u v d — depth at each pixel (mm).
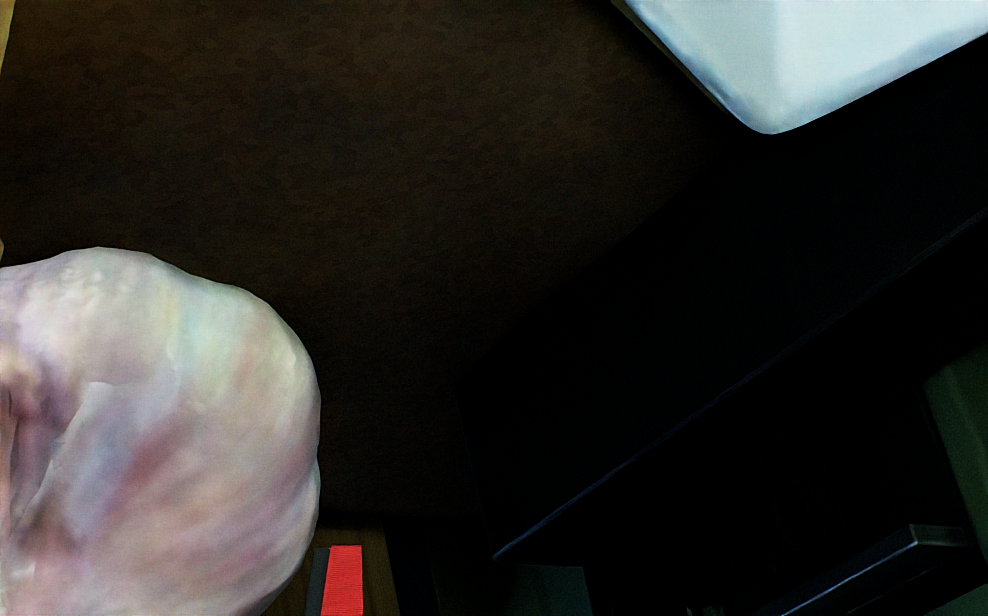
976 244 392
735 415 406
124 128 340
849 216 360
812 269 367
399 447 512
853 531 445
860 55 295
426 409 491
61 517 157
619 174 398
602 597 436
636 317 414
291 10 319
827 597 425
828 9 296
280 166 364
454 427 507
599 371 423
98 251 169
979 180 333
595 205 408
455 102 357
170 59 324
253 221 381
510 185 391
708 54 278
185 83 331
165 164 354
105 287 163
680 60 278
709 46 277
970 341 390
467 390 470
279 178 368
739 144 392
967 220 334
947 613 417
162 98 334
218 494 164
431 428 504
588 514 446
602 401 420
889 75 295
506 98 360
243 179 365
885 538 409
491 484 454
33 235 367
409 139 366
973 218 334
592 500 445
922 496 428
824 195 367
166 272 170
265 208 377
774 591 466
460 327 450
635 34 349
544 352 443
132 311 162
